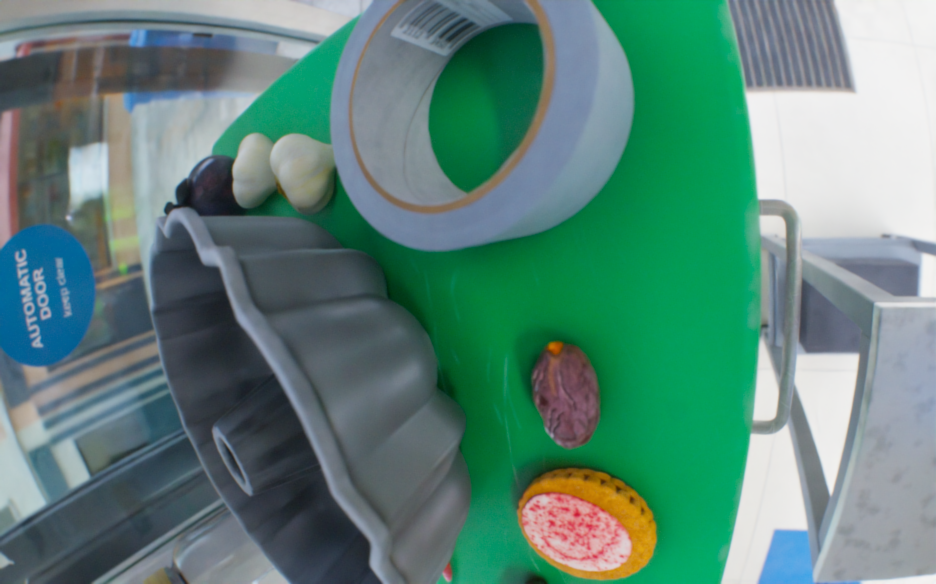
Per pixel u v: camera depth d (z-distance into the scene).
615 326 0.154
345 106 0.122
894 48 0.591
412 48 0.125
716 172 0.119
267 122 0.210
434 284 0.186
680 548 0.174
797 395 0.619
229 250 0.097
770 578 1.271
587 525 0.175
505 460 0.203
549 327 0.167
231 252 0.097
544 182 0.101
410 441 0.139
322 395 0.104
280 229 0.142
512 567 0.235
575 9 0.081
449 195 0.150
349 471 0.111
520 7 0.108
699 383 0.146
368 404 0.121
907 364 0.212
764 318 1.043
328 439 0.098
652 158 0.127
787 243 0.190
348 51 0.113
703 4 0.098
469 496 0.180
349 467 0.111
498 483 0.212
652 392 0.156
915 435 0.219
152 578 0.164
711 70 0.107
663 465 0.164
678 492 0.165
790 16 0.705
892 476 0.235
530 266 0.161
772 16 0.728
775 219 0.944
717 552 0.166
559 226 0.150
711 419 0.148
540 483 0.182
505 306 0.173
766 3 0.719
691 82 0.111
